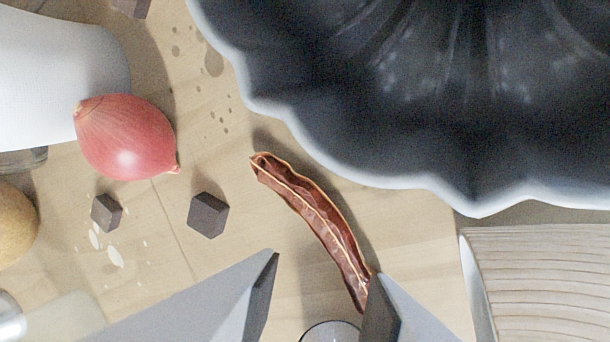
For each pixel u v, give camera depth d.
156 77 0.281
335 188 0.234
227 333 0.054
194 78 0.264
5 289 0.539
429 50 0.186
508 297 0.122
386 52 0.191
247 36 0.152
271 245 0.272
